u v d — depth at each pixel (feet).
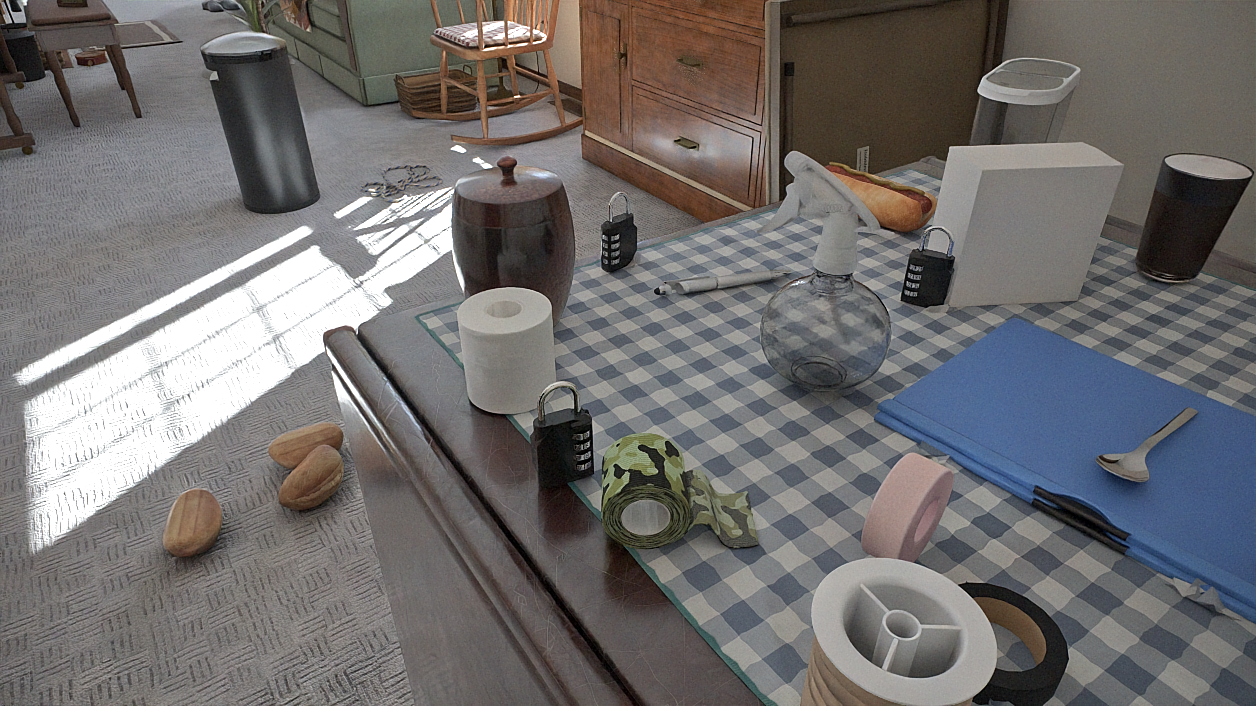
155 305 7.672
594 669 1.420
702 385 2.159
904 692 1.016
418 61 13.686
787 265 2.771
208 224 9.328
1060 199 2.345
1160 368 2.224
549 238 2.181
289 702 4.098
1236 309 2.507
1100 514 1.710
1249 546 1.633
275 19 17.217
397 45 13.368
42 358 6.877
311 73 15.603
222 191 10.227
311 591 4.711
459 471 1.920
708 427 2.002
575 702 1.380
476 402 2.063
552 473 1.787
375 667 4.273
